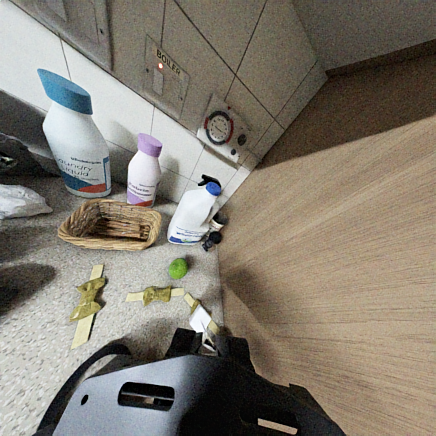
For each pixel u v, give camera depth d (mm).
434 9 145
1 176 283
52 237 256
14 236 235
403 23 163
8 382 164
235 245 376
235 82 276
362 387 133
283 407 68
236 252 361
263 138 362
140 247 287
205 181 377
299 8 220
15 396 161
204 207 287
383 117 183
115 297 244
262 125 338
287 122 339
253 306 258
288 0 220
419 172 143
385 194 156
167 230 402
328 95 270
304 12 219
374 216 157
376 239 150
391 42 181
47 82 199
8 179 285
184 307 291
